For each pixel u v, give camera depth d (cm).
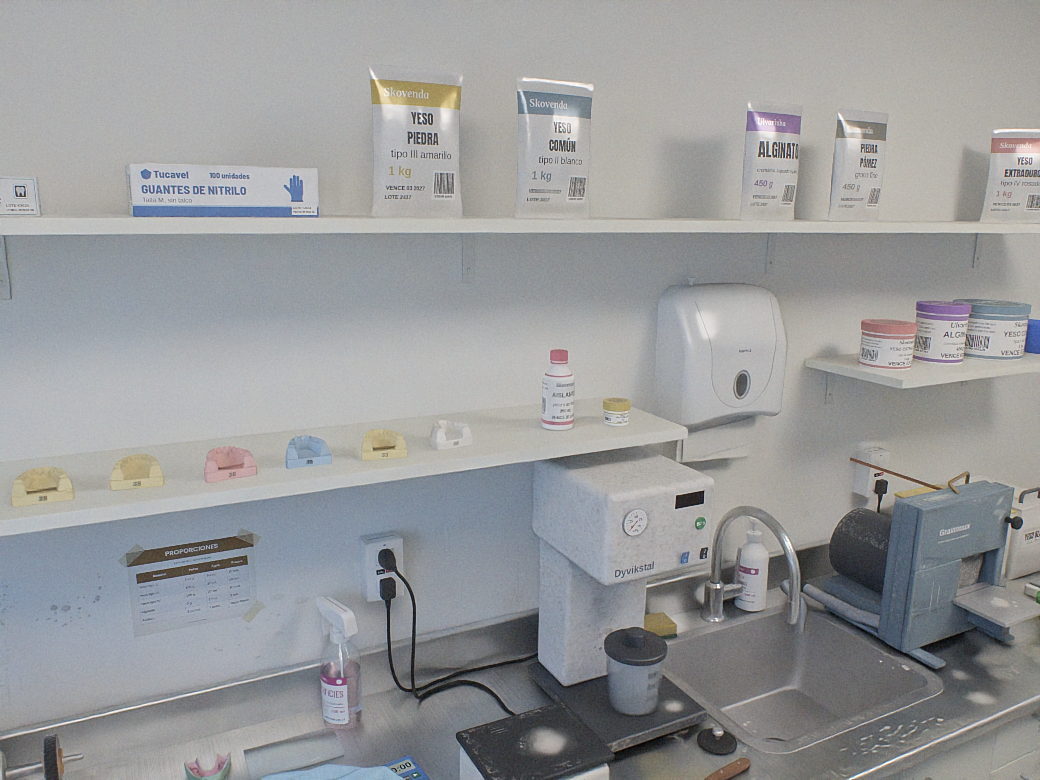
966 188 207.8
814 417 199.0
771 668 189.0
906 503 164.5
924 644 170.8
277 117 129.1
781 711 183.1
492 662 165.4
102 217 98.2
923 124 196.0
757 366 170.9
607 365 167.8
